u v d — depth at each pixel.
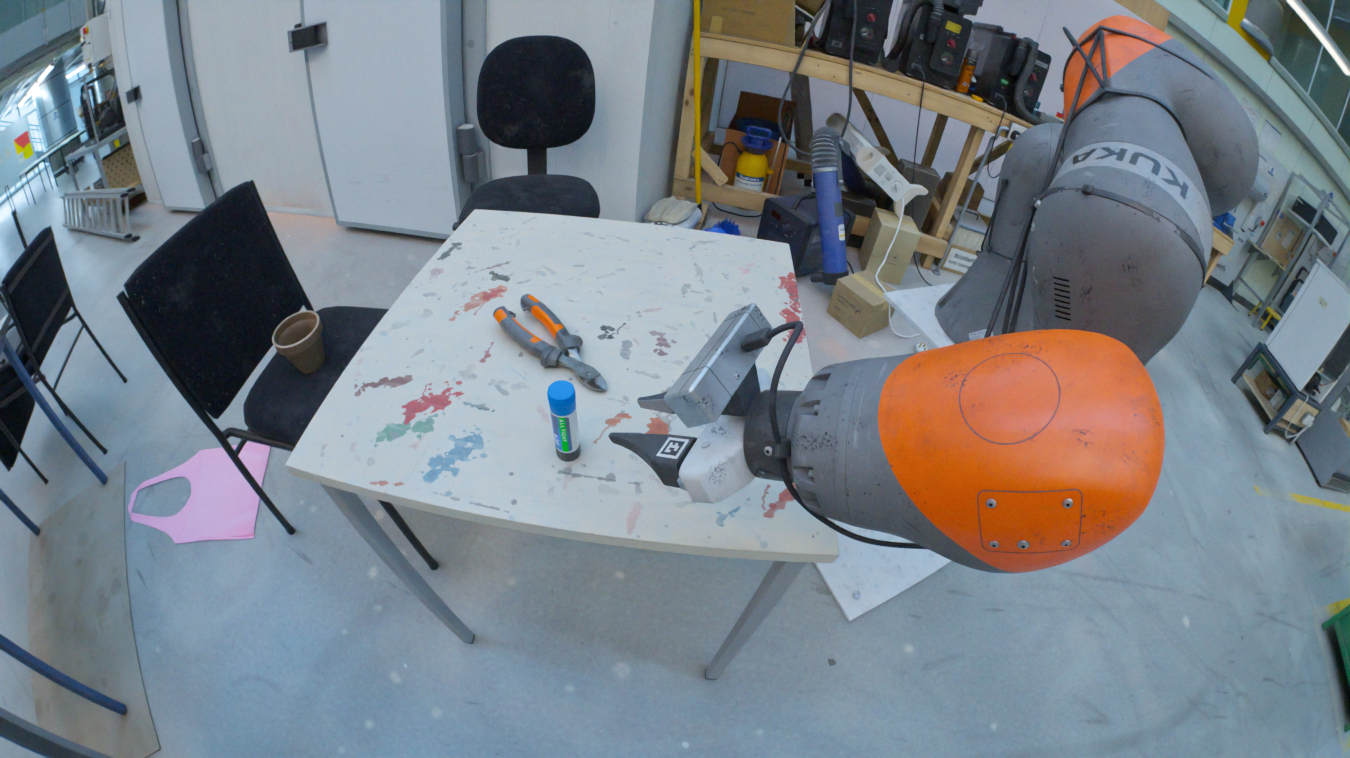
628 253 0.787
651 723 0.857
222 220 0.649
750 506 0.478
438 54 1.397
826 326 1.954
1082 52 0.267
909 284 2.335
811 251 2.101
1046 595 1.161
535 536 1.137
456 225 1.453
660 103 1.852
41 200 2.375
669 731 0.849
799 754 0.835
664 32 1.587
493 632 0.939
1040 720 0.877
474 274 0.693
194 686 0.562
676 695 0.911
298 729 0.625
